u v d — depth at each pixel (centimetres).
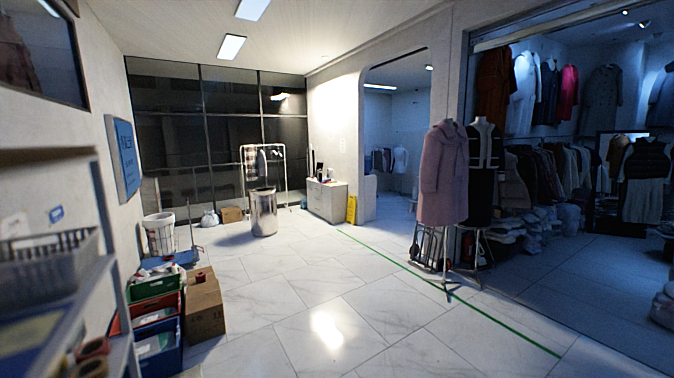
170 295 248.5
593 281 293.3
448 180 243.0
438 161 240.3
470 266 333.1
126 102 411.8
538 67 353.8
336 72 501.3
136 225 368.2
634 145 400.0
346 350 208.2
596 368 186.8
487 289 283.7
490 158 266.1
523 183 293.4
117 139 290.9
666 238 329.3
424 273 319.4
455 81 291.6
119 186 291.3
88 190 207.1
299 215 567.1
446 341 214.5
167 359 184.3
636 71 443.5
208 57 460.6
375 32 367.6
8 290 70.2
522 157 321.7
